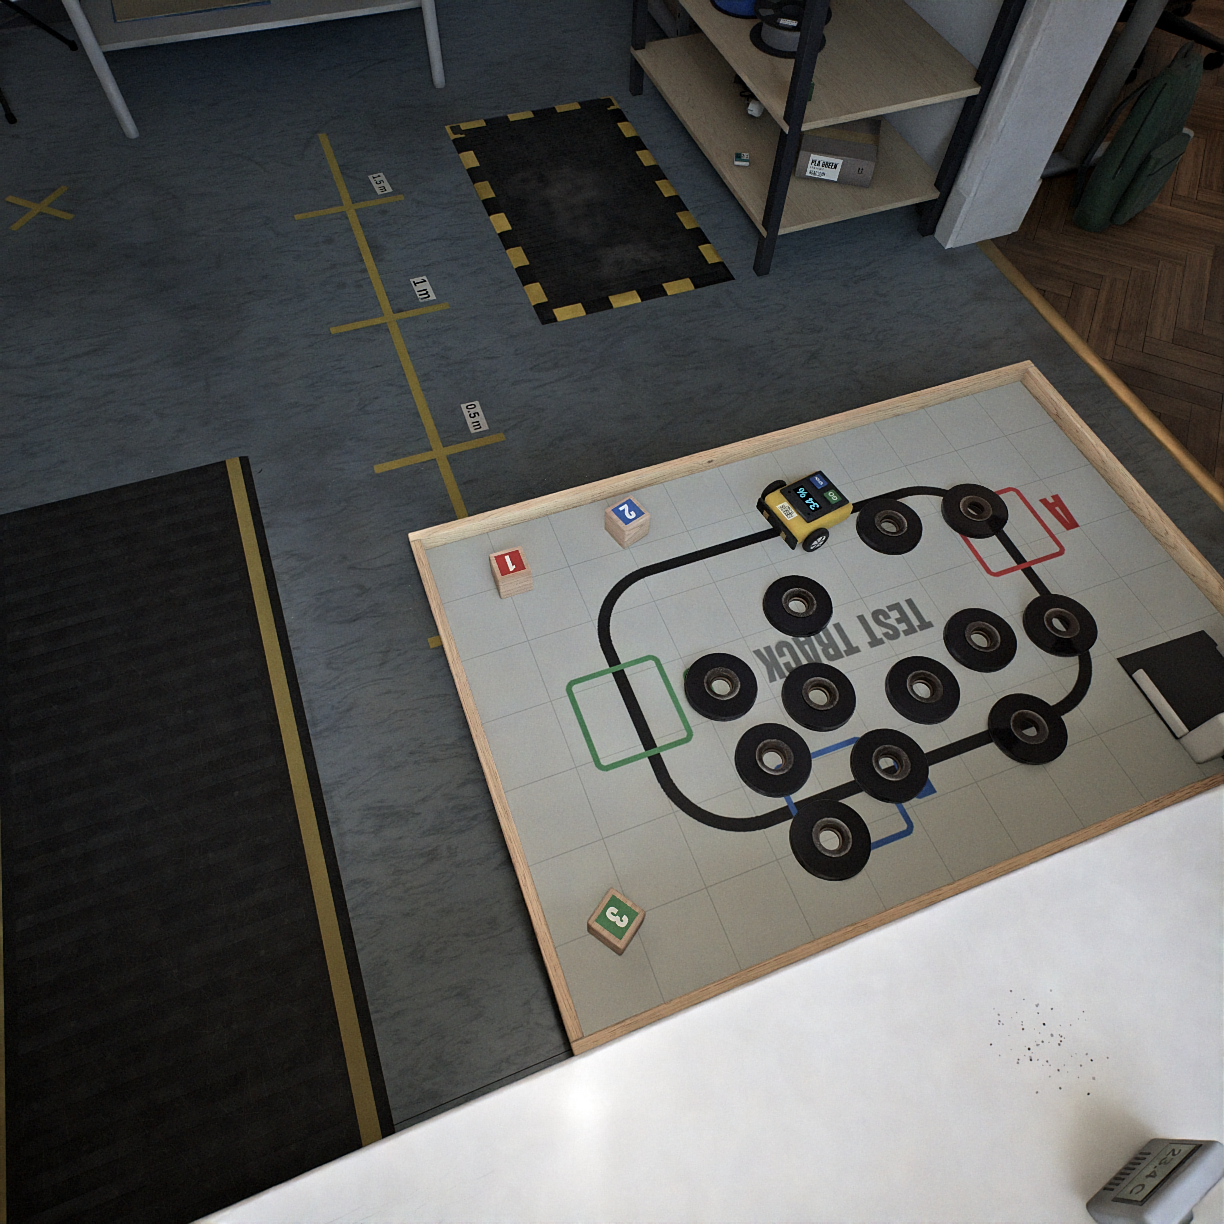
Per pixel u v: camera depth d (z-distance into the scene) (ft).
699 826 3.537
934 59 7.315
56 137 8.679
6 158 8.475
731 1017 2.246
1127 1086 2.196
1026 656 3.996
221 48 9.623
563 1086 2.155
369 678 5.722
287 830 5.169
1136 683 3.927
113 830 5.143
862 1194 2.061
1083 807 3.630
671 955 3.278
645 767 3.661
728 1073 2.180
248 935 4.860
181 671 5.687
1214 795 2.601
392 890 5.026
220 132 8.822
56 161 8.480
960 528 4.306
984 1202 2.061
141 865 5.044
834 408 7.113
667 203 8.437
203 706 5.564
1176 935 2.389
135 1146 4.342
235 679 5.668
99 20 8.468
